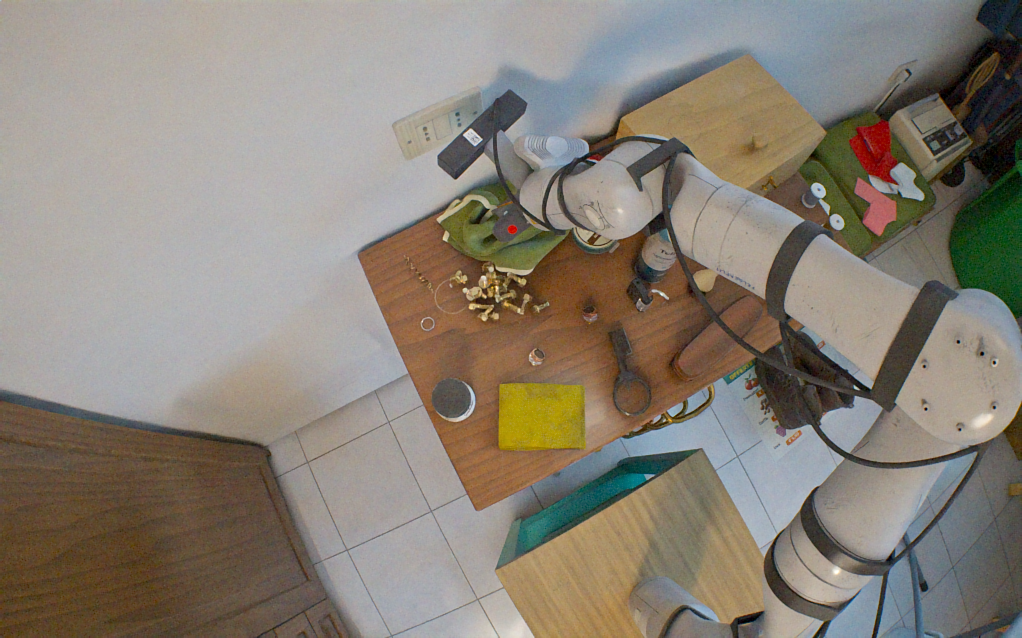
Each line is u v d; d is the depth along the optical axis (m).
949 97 1.586
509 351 0.770
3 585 0.377
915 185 1.288
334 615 1.326
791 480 1.515
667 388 0.752
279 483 1.532
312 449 1.562
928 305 0.251
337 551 1.477
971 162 1.850
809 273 0.315
